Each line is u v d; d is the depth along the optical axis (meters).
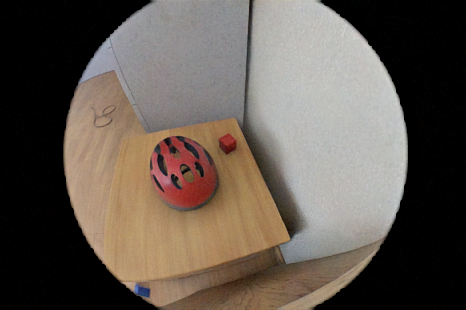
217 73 0.461
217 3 0.321
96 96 1.470
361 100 0.165
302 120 0.289
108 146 0.979
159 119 0.521
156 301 0.465
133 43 0.332
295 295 0.111
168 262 0.271
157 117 0.513
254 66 0.446
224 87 0.503
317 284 0.116
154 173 0.303
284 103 0.337
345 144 0.204
